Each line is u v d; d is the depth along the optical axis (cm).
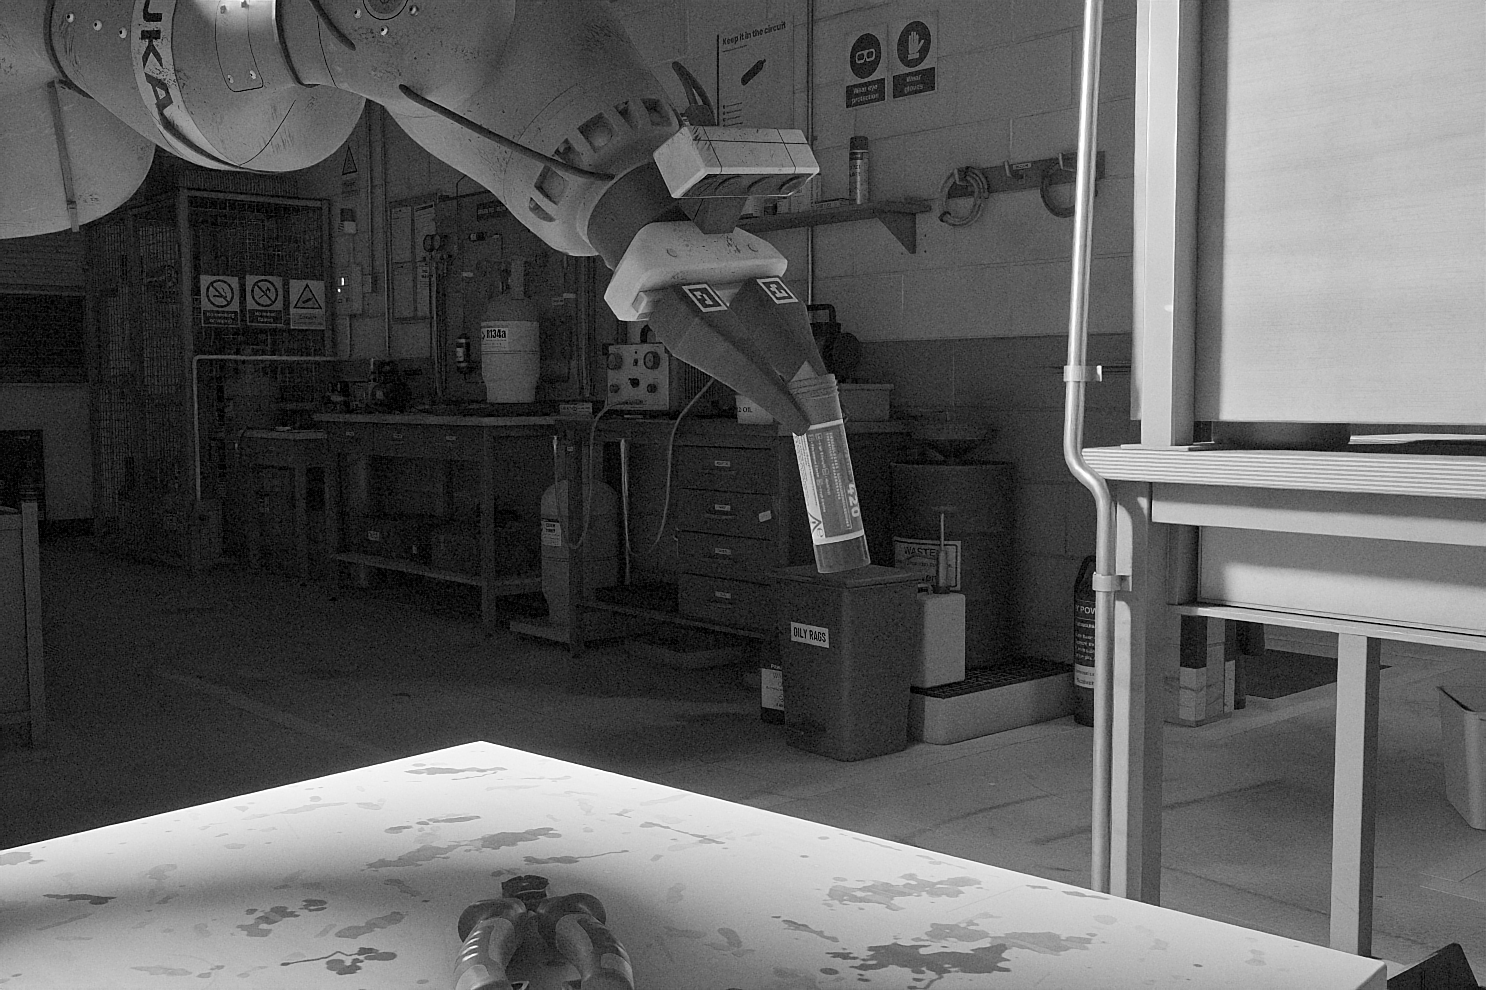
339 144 90.2
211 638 574.1
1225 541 154.9
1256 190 145.1
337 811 85.5
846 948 64.3
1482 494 125.5
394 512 768.2
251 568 771.8
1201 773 367.7
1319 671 495.3
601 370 610.0
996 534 431.5
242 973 61.8
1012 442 460.3
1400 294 135.0
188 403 754.9
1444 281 132.0
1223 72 147.1
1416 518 133.3
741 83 545.5
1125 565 156.4
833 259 515.2
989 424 435.3
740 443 453.7
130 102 86.5
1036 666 435.8
